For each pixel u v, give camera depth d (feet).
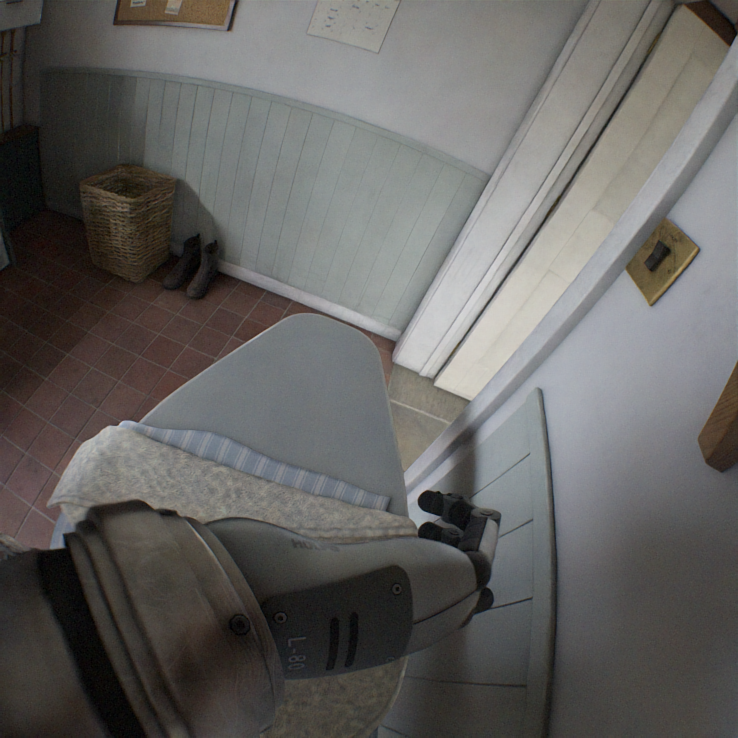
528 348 1.764
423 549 0.325
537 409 1.538
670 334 0.945
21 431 3.266
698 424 0.742
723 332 0.731
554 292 4.588
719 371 0.718
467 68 3.419
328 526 1.277
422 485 2.657
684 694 0.408
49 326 4.275
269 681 0.166
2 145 3.724
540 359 1.700
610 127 2.941
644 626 0.625
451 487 2.119
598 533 0.949
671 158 0.981
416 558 0.311
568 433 1.316
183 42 3.451
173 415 1.363
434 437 5.572
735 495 0.557
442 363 6.101
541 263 4.336
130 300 5.164
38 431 3.383
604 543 0.906
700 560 0.575
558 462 1.304
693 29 1.737
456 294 5.138
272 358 1.729
